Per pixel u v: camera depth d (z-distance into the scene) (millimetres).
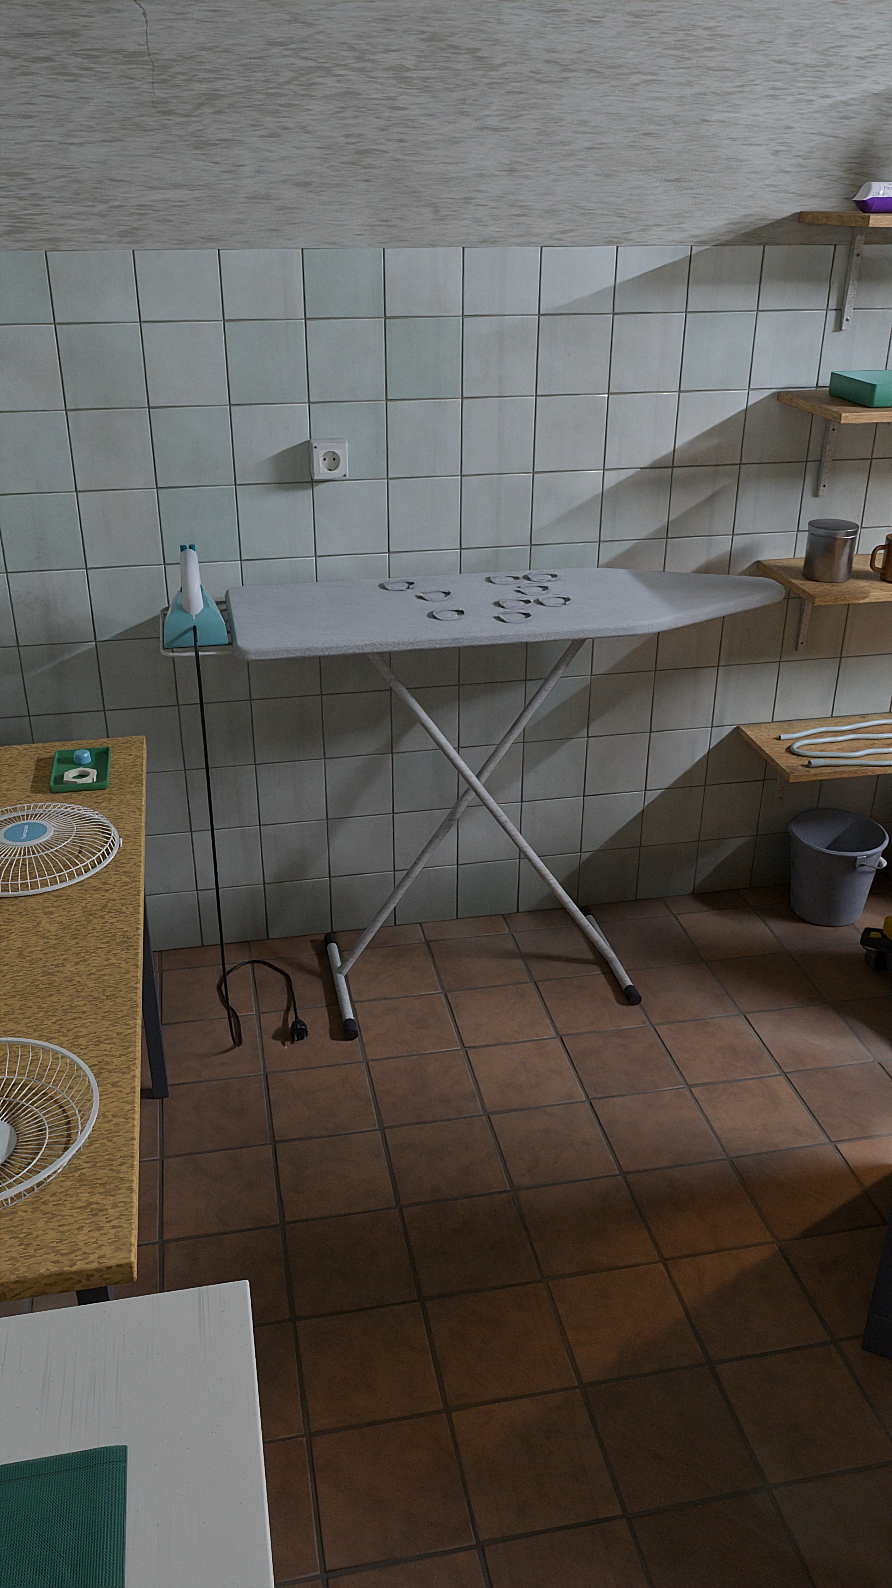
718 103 2336
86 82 2122
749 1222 2161
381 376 2433
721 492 2681
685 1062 2549
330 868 2901
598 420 2558
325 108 2211
